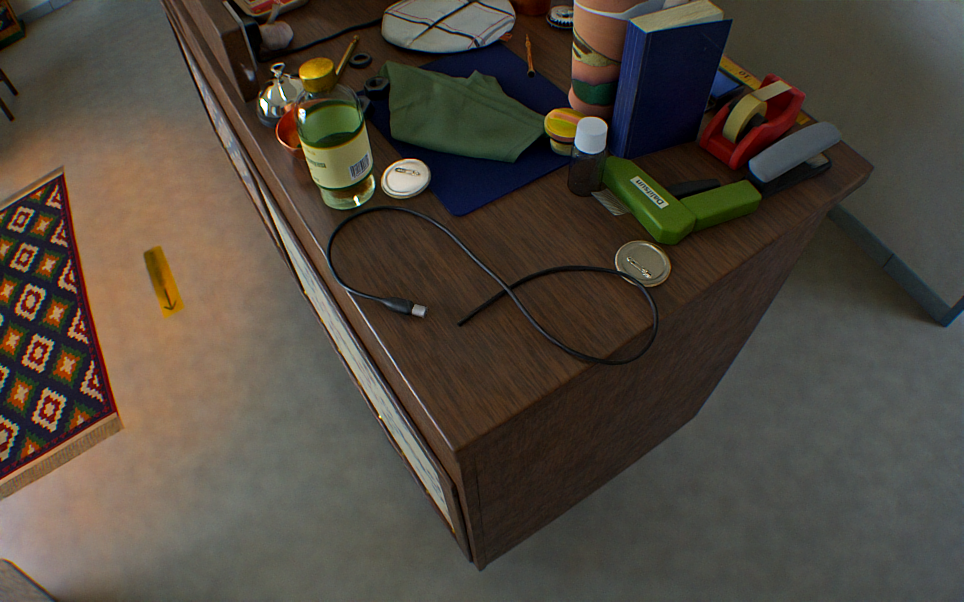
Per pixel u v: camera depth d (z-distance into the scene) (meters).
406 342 0.570
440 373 0.552
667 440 1.437
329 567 1.286
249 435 1.465
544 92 0.765
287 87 0.722
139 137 2.134
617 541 1.307
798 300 1.650
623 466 1.259
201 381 1.551
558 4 0.901
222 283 1.729
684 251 0.622
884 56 1.369
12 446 1.430
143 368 1.574
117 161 2.064
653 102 0.632
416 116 0.723
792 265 0.868
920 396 1.462
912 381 1.489
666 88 0.621
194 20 0.909
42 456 1.417
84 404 1.507
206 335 1.630
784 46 1.649
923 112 1.347
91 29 2.690
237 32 0.697
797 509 1.320
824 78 1.583
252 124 0.756
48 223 1.900
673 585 1.244
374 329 0.579
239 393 1.530
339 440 1.458
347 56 0.820
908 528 1.265
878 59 1.391
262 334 1.629
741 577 1.242
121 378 1.556
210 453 1.438
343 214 0.661
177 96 2.265
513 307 0.589
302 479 1.402
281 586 1.259
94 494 1.367
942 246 1.480
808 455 1.394
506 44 0.836
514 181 0.676
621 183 0.645
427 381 0.548
